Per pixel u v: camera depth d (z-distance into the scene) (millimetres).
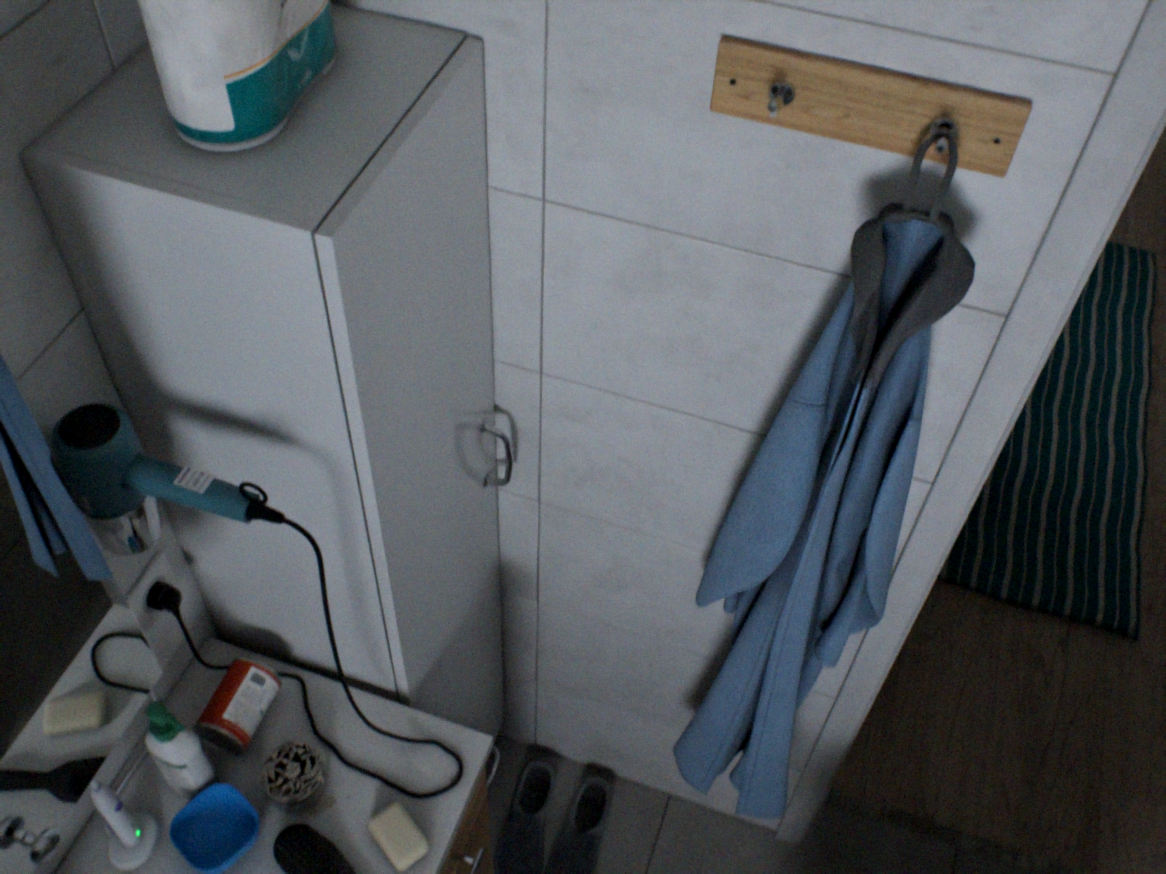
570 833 2292
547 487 1762
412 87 1136
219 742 1544
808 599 1491
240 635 1684
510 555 1945
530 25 1176
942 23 1029
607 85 1197
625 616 1960
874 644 1744
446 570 1646
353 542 1363
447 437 1472
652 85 1179
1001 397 1304
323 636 1587
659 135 1220
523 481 1773
